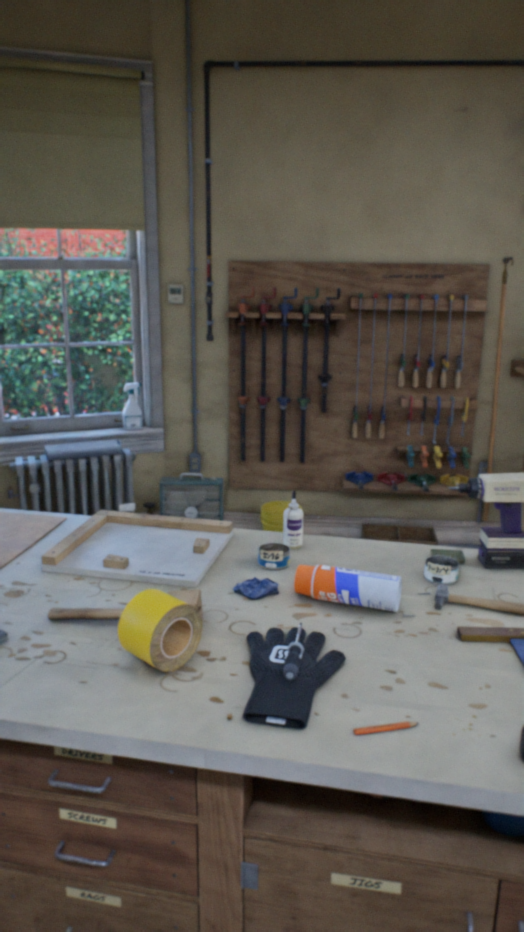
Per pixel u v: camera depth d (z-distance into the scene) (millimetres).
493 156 3764
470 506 4312
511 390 4100
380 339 4053
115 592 1803
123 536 2102
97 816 1456
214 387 4219
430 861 1331
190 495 4219
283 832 1388
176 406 4268
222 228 3963
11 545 2064
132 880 1486
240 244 3981
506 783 1175
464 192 3823
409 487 4089
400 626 1658
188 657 1495
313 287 3999
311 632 1586
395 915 1381
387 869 1355
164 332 4149
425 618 1695
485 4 3573
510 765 1216
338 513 4385
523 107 3690
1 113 3546
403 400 4042
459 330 4008
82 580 1865
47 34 3557
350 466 4275
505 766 1214
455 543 4359
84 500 4005
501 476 1924
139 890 1490
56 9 3542
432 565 1861
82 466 3945
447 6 3587
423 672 1480
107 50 3667
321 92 3737
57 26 3562
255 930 1460
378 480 4187
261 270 3993
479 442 4198
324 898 1403
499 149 3753
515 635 1595
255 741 1268
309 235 3941
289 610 1725
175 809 1413
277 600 1773
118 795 1431
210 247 3931
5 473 4059
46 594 1789
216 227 3964
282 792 1489
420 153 3785
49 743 1310
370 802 1465
